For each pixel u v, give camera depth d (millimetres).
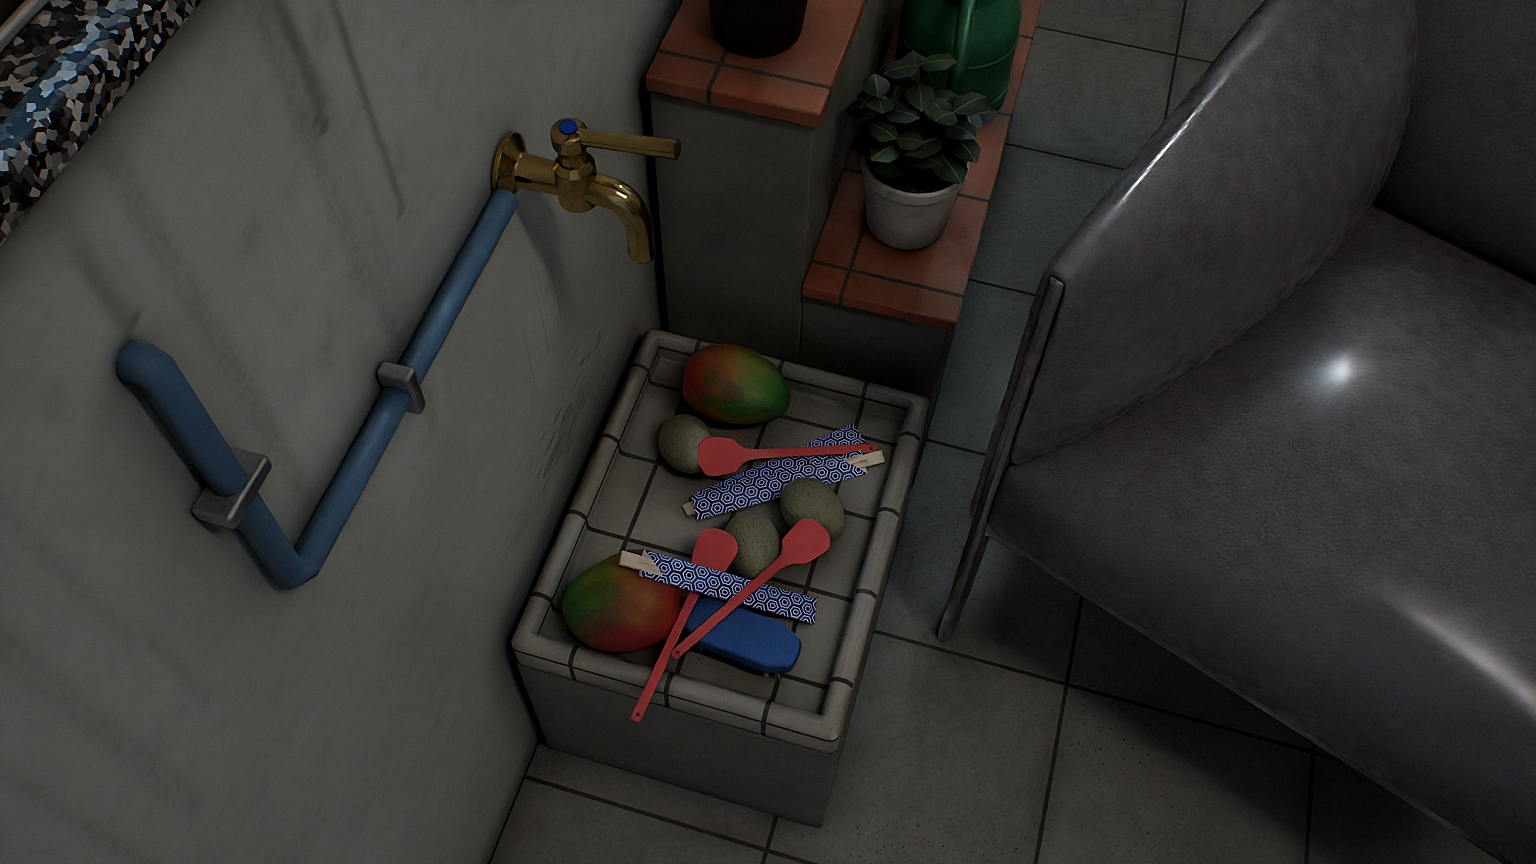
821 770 1309
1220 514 1191
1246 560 1178
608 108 1208
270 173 689
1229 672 1244
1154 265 1063
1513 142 1257
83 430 593
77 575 615
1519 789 1101
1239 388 1250
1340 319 1284
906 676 1588
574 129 939
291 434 780
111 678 662
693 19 1289
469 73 897
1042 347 1089
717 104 1247
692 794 1503
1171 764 1533
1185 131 1097
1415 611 1130
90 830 678
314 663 890
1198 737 1552
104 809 686
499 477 1168
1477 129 1274
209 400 686
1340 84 1186
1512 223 1290
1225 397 1247
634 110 1288
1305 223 1184
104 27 515
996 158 1551
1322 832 1492
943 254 1466
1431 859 1477
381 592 972
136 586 664
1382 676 1137
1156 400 1265
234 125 647
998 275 1942
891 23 1637
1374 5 1230
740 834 1479
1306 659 1168
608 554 1361
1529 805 1102
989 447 1246
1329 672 1161
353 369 838
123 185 578
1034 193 2036
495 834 1456
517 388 1156
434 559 1062
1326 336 1271
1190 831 1490
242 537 754
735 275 1470
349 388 839
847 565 1358
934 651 1607
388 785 1088
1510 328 1273
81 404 587
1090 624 1631
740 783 1425
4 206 475
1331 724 1194
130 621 666
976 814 1496
